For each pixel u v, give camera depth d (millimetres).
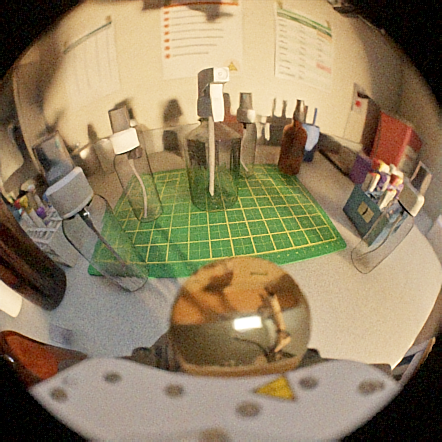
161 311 126
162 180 287
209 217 209
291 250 165
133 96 306
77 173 65
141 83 283
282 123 392
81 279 142
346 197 242
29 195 380
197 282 57
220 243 178
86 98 263
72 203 65
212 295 53
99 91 263
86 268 154
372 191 166
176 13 133
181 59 249
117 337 101
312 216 203
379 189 164
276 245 172
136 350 54
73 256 155
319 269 147
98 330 102
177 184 273
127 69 241
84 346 84
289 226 192
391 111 238
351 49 133
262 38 200
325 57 200
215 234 188
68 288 129
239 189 254
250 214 211
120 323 112
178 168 327
